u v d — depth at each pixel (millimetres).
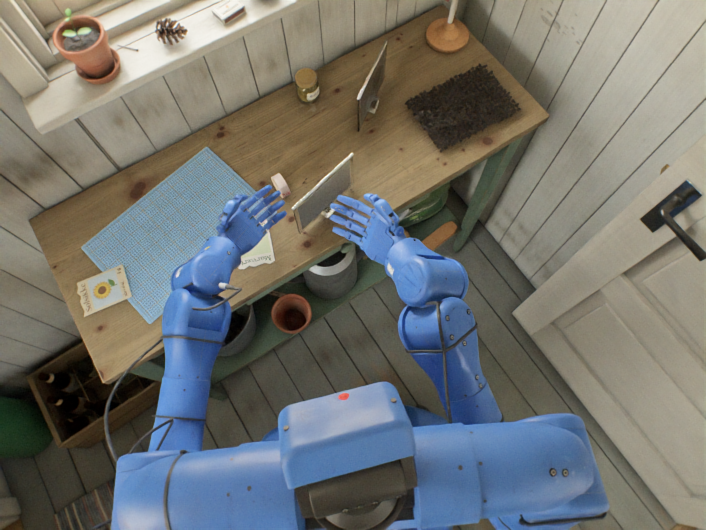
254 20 965
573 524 603
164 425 814
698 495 1498
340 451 458
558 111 1346
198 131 1222
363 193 1155
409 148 1195
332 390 1859
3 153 987
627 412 1602
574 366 1722
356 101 1246
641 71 1066
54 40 844
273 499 503
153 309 1062
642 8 990
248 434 1818
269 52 1165
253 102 1272
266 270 1092
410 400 1843
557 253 1715
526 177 1636
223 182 1167
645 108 1106
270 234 1122
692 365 1194
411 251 800
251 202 1032
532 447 526
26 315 1468
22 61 852
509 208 1832
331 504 477
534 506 520
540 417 581
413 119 1224
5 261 1234
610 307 1380
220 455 542
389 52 1298
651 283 1176
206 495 508
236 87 1196
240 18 966
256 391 1862
